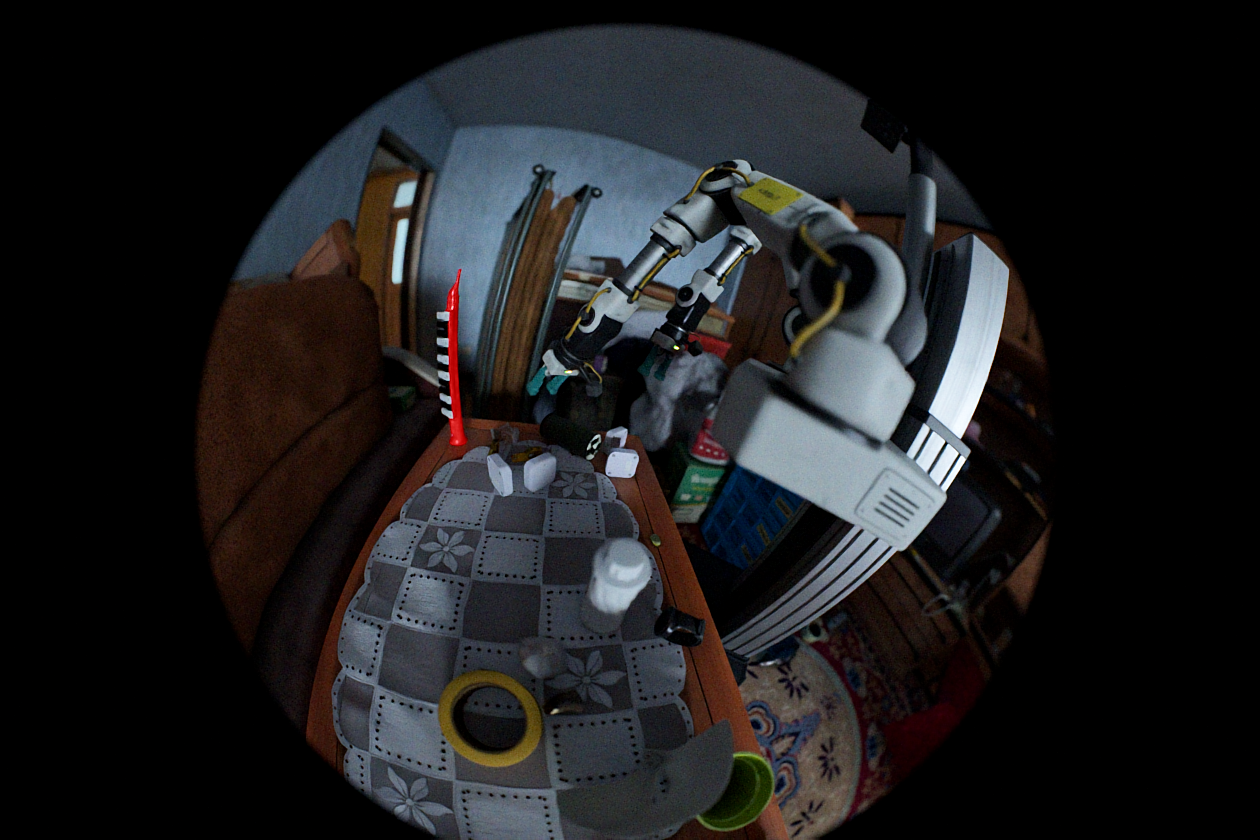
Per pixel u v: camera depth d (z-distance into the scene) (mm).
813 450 180
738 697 225
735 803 74
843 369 123
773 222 158
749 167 164
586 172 1303
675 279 2079
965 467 477
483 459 529
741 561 880
